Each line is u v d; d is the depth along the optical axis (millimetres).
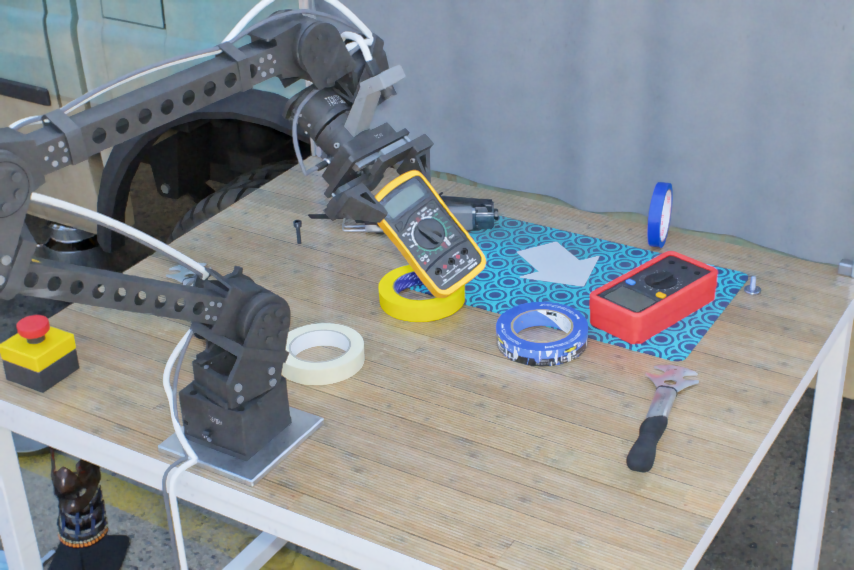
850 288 1857
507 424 1599
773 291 1857
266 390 1537
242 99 2518
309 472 1529
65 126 1265
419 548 1407
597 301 1759
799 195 1899
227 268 1971
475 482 1502
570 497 1473
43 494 2923
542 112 2084
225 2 2472
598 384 1667
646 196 2059
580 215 2085
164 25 2612
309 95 1469
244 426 1514
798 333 1757
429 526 1437
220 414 1524
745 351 1723
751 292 1848
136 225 4081
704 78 1904
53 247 3594
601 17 1941
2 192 1206
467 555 1394
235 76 1421
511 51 2057
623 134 2028
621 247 1982
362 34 1497
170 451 1559
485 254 1977
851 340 2071
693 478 1495
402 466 1533
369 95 1433
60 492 2574
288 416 1590
